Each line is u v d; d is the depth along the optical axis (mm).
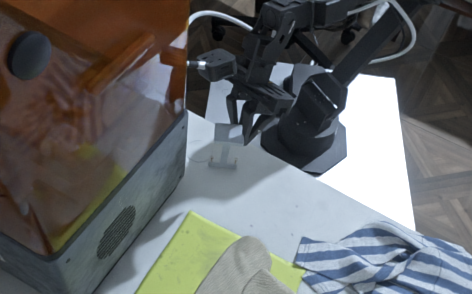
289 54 2128
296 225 831
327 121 1014
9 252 580
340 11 726
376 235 836
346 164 1101
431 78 2142
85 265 610
